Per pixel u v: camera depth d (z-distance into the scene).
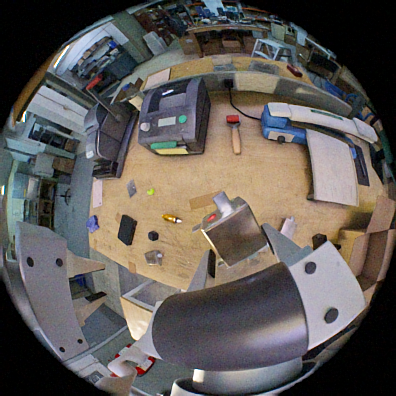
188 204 0.420
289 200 0.324
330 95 0.159
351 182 0.183
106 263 1.727
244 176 0.373
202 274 0.105
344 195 0.197
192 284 0.099
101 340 0.824
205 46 1.234
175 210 0.432
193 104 0.279
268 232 0.099
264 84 0.306
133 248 0.478
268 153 0.352
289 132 0.278
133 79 2.131
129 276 1.550
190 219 0.414
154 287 1.413
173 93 0.368
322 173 0.232
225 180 0.390
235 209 0.101
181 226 0.422
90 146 0.409
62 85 0.178
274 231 0.095
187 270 0.404
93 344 0.648
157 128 0.332
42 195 2.753
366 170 0.166
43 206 2.561
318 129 0.230
